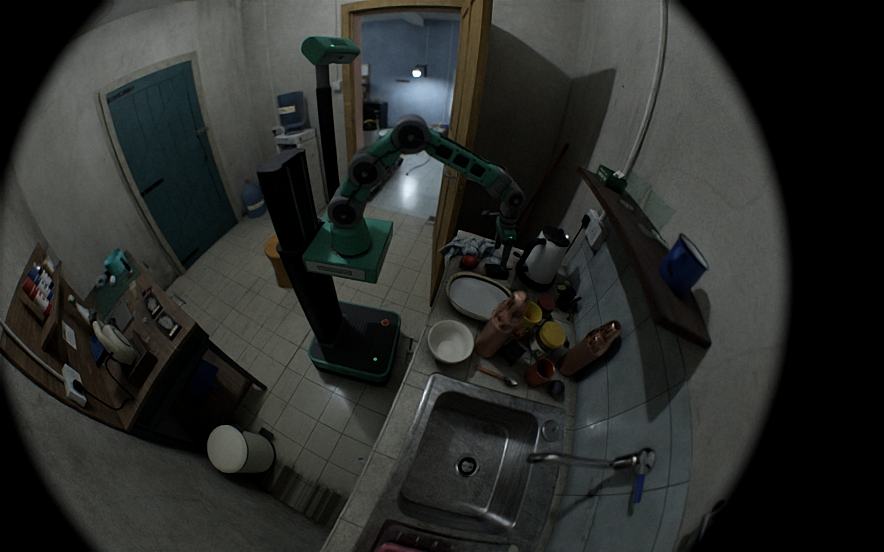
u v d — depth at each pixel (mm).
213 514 421
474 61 687
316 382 1469
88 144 573
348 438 1239
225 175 2248
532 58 1017
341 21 1207
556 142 1393
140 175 1220
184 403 1042
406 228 2584
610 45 403
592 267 725
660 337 302
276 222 735
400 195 3082
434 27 3343
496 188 622
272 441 1174
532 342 679
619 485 221
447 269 941
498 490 520
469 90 852
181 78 1101
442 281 897
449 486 565
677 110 190
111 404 438
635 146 430
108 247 1122
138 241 1451
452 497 539
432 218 2734
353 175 617
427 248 2372
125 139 909
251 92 1980
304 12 1160
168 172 1508
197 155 1749
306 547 542
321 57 439
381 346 1396
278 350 1605
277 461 1092
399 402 604
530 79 1151
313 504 940
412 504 511
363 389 1456
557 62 944
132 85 677
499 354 697
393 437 539
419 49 3901
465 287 860
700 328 167
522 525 340
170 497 330
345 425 1293
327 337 1311
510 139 1580
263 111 2156
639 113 382
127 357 507
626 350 419
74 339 420
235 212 2565
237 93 1841
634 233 331
